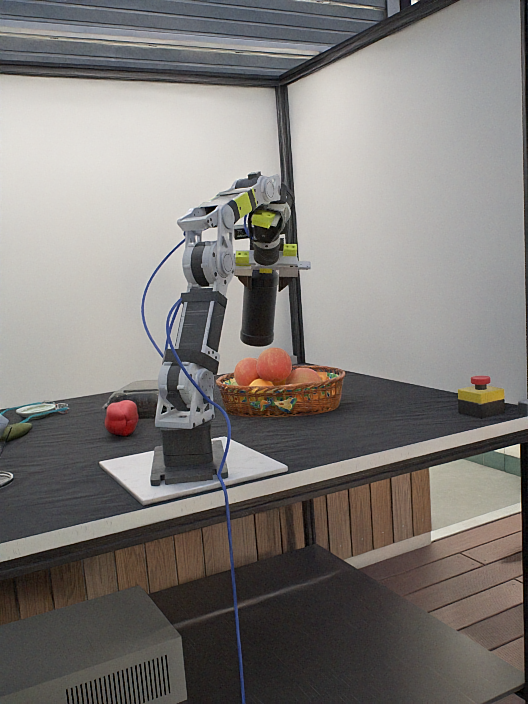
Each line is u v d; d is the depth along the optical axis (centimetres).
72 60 202.3
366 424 146.2
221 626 190.4
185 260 126.9
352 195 196.7
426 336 176.9
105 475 124.1
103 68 192.3
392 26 168.3
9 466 134.4
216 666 172.0
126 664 152.1
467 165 156.9
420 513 279.6
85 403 190.6
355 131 191.6
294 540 251.8
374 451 126.6
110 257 201.2
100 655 152.3
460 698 153.3
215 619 194.4
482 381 145.0
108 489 116.3
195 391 118.9
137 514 105.4
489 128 149.9
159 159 205.2
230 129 214.8
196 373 120.0
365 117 186.9
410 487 275.8
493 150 149.7
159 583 228.0
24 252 190.1
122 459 129.9
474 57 151.0
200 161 211.3
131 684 153.1
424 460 133.5
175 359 120.6
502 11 142.8
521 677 159.0
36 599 209.2
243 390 170.5
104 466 126.4
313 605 198.1
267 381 163.3
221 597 206.6
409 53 168.7
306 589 207.7
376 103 182.1
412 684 159.4
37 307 193.1
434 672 163.2
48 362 195.9
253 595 206.4
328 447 131.3
